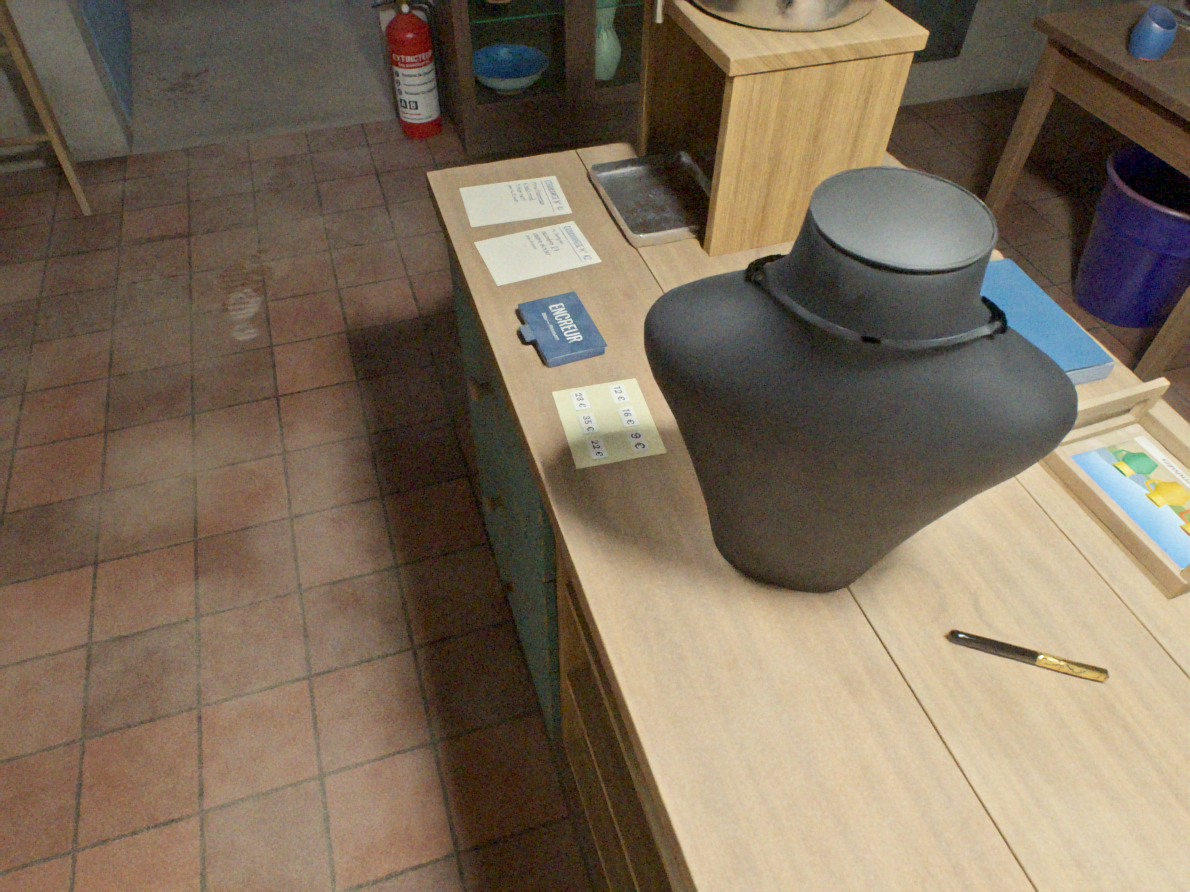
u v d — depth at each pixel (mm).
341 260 2715
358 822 1551
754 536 715
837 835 640
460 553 1956
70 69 2876
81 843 1519
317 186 3010
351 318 2520
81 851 1510
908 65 1018
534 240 1158
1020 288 1060
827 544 682
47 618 1825
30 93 2612
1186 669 738
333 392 2307
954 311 484
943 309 478
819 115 1029
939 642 752
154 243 2762
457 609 1855
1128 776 673
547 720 1555
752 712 705
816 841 637
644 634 753
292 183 3021
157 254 2722
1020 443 536
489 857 1513
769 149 1042
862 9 986
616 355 1003
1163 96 1952
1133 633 761
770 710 706
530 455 906
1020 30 3406
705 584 789
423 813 1563
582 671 1359
